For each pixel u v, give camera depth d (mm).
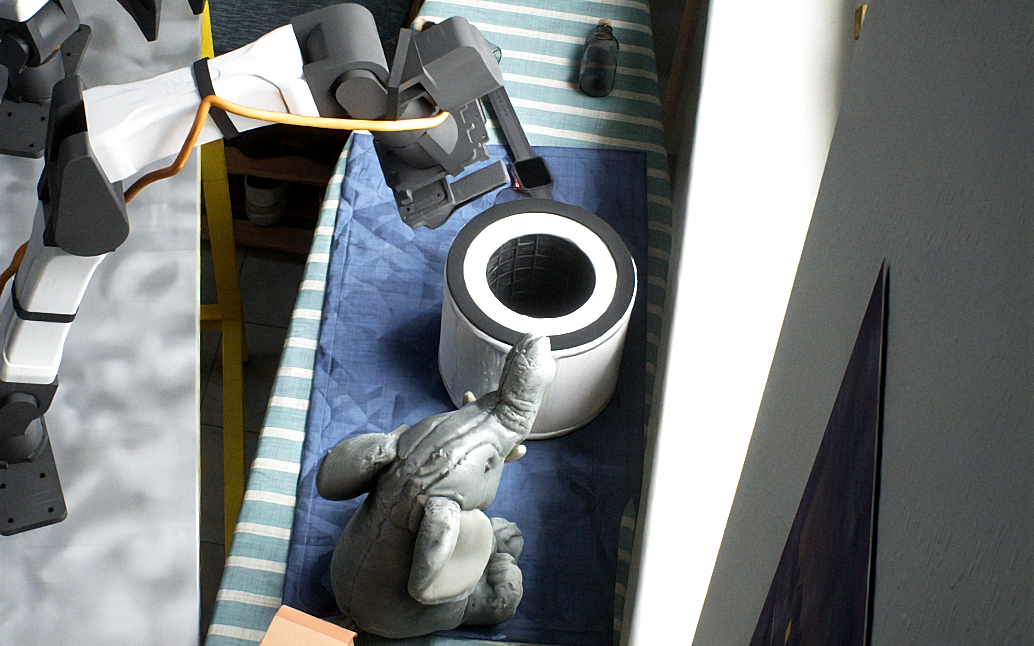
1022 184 437
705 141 1772
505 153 2017
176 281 1932
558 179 2000
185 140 1465
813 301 871
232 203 3042
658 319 1907
